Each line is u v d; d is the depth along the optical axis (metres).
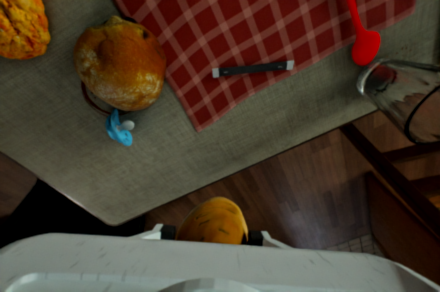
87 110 0.321
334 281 0.100
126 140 0.327
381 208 1.586
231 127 0.366
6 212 1.400
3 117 0.314
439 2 0.294
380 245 2.009
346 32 0.299
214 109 0.342
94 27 0.236
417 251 1.381
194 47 0.288
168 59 0.292
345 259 0.120
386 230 1.690
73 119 0.327
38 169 0.371
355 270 0.110
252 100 0.342
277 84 0.331
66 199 1.262
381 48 0.318
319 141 1.358
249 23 0.279
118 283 0.091
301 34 0.294
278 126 0.376
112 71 0.236
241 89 0.328
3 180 1.258
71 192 0.408
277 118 0.366
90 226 1.161
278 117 0.365
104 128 0.341
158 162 0.391
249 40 0.290
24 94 0.299
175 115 0.342
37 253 0.104
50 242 0.114
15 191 1.313
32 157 0.356
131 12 0.258
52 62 0.280
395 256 1.770
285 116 0.366
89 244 0.114
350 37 0.303
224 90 0.327
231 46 0.292
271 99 0.345
